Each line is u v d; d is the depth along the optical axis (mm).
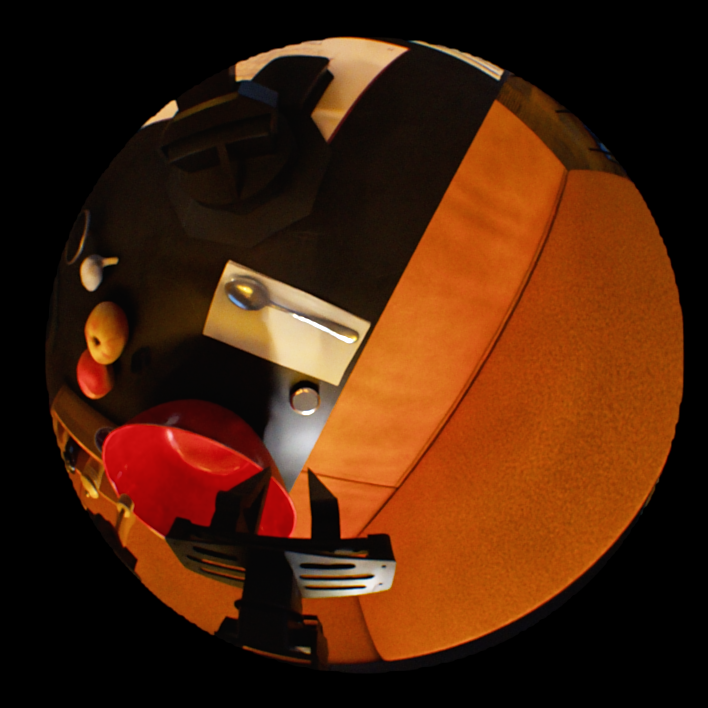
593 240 524
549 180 645
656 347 308
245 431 310
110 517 517
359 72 227
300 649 71
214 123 119
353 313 376
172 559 602
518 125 547
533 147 589
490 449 678
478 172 605
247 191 216
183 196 250
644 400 320
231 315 334
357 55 204
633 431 327
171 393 355
